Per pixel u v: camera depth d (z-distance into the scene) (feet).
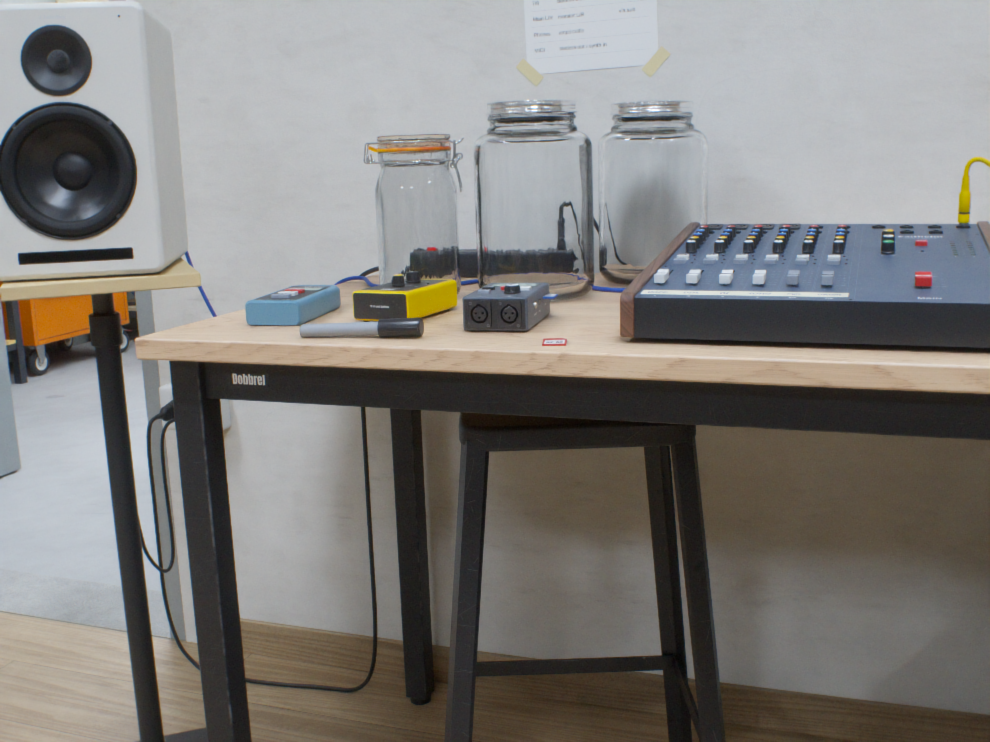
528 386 3.567
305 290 4.371
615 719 5.954
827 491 5.458
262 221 6.258
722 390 3.348
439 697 6.266
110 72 4.224
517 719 5.991
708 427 5.603
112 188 4.333
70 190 4.376
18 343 15.731
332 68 5.914
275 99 6.071
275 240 6.254
